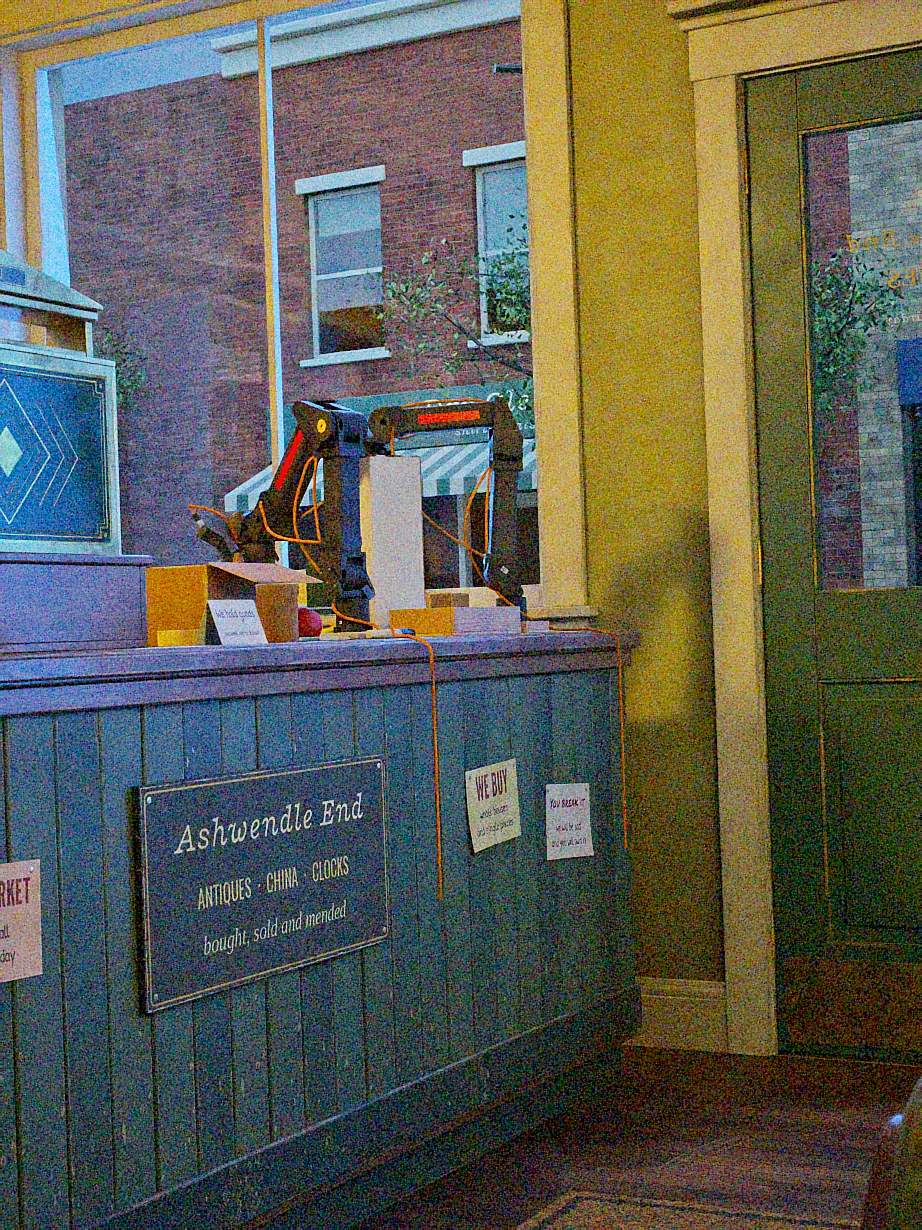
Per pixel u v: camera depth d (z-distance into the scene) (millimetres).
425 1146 3206
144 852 2511
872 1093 3729
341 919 2921
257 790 2739
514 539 3802
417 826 3158
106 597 2668
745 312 4089
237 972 2683
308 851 2848
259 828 2740
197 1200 2589
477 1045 3310
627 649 3886
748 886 4088
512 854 3450
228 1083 2677
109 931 2466
